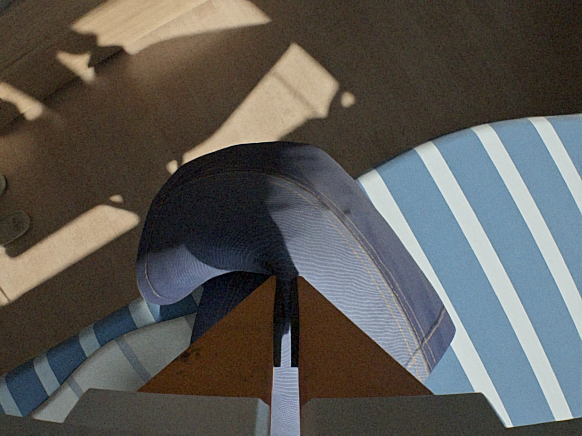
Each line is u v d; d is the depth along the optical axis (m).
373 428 0.051
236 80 1.186
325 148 1.168
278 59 1.187
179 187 0.218
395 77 1.177
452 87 1.173
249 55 1.190
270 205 0.159
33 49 0.958
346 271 0.163
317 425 0.051
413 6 1.190
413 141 1.165
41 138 1.188
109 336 0.275
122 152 1.180
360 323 0.163
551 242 0.272
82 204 1.173
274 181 0.182
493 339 0.269
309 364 0.075
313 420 0.053
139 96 1.189
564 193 0.274
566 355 0.267
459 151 0.278
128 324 0.275
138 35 1.161
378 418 0.053
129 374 0.272
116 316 0.278
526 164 0.276
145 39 1.200
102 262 1.162
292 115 1.176
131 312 0.277
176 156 1.176
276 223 0.147
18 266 1.166
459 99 1.170
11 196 1.180
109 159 1.179
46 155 1.185
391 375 0.071
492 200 0.275
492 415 0.052
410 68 1.178
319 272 0.148
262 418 0.054
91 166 1.179
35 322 1.155
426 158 0.278
